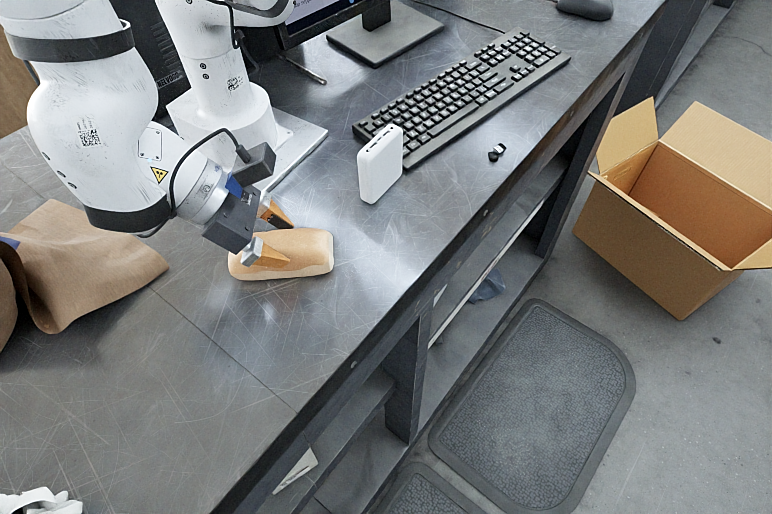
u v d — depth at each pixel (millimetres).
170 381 564
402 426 1294
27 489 500
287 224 655
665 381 1580
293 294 630
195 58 628
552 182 1424
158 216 505
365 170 662
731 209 1698
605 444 1460
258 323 606
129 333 602
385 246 674
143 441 524
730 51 2672
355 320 606
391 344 717
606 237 1807
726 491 1389
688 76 2551
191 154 538
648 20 1013
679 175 1799
